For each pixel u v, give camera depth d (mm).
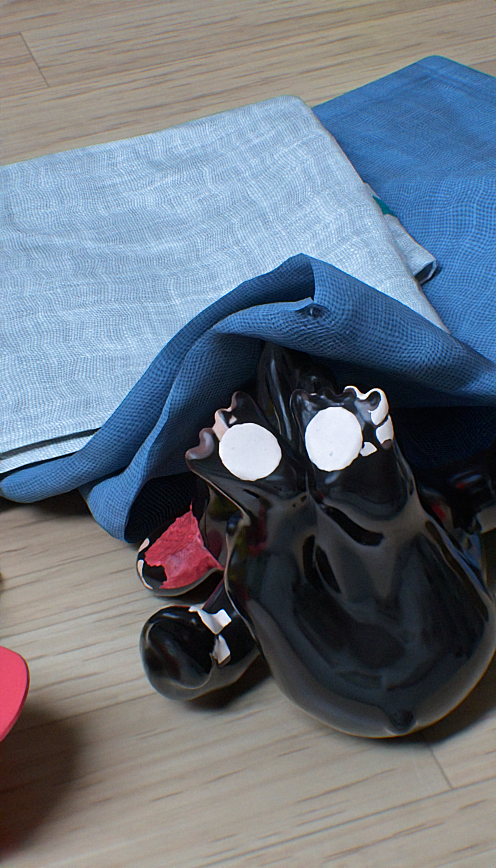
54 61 551
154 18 570
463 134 493
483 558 324
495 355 387
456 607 305
